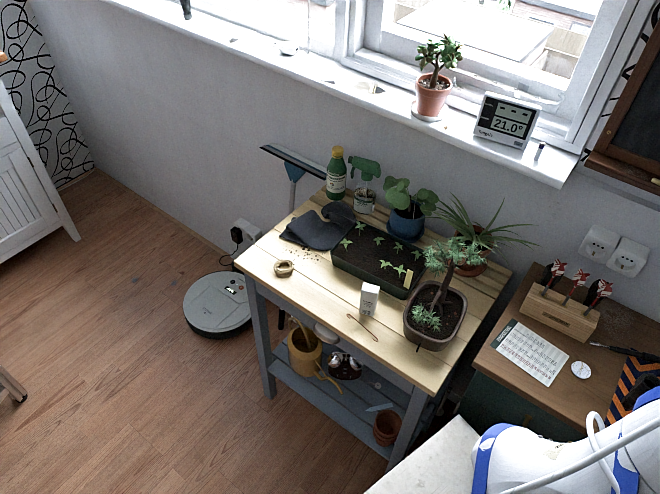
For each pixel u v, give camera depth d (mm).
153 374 1885
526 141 1004
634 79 838
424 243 1322
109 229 2427
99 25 1839
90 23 1872
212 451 1688
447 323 1078
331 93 1203
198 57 1574
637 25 814
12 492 1572
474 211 1239
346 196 1439
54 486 1590
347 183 1484
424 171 1264
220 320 1965
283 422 1767
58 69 2309
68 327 2022
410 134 1221
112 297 2136
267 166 1696
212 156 1888
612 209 1004
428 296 1129
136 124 2134
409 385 1098
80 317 2059
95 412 1772
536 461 569
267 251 1278
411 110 1103
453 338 1107
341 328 1118
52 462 1643
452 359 1069
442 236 1334
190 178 2115
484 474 619
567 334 1047
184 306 2017
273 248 1286
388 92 1180
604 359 1009
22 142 1916
